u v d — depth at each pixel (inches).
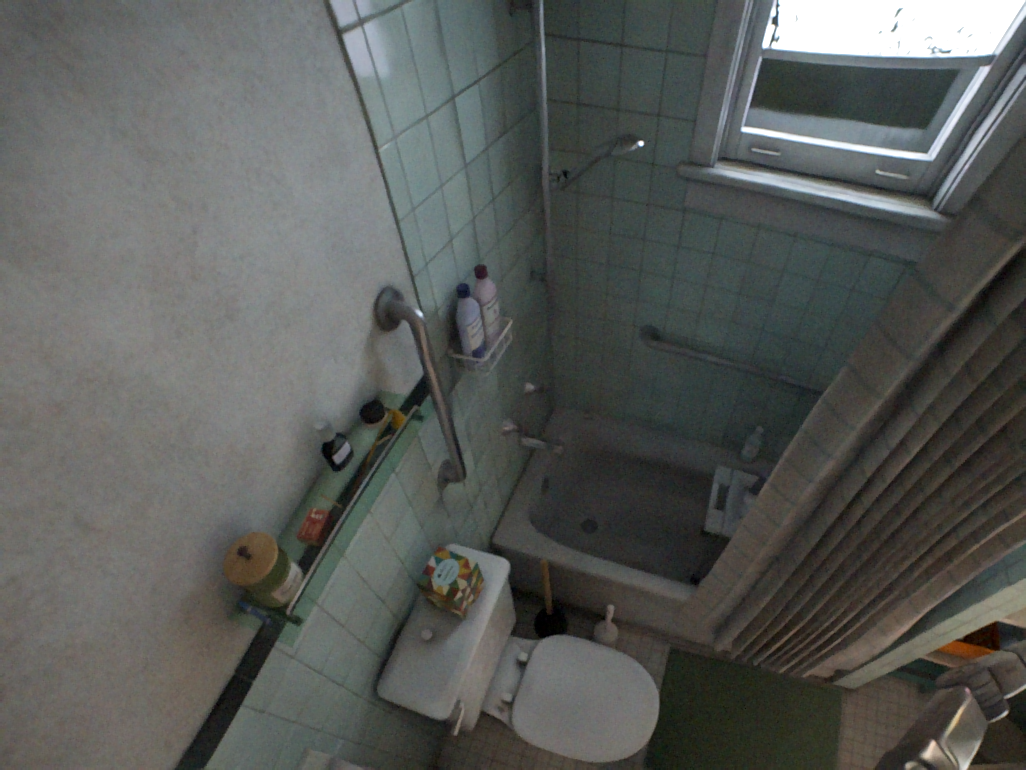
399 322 33.12
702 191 46.15
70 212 15.02
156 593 20.60
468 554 51.53
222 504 23.15
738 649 68.19
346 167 24.11
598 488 89.41
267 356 23.25
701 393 71.24
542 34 29.42
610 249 55.52
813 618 55.51
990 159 37.63
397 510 41.84
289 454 27.13
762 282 53.20
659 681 75.62
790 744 70.65
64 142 14.77
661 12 36.37
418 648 46.27
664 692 74.52
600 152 39.11
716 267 53.49
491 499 65.47
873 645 57.60
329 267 25.34
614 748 54.53
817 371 61.08
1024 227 19.28
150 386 18.03
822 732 71.53
